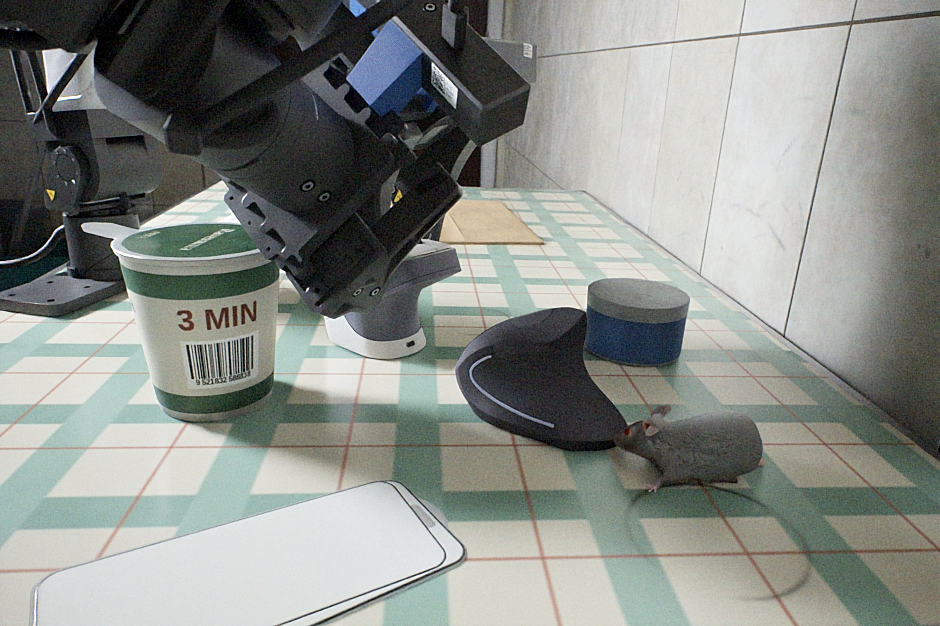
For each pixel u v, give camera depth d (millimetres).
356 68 335
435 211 344
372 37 471
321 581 287
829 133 556
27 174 2564
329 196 333
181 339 384
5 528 311
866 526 346
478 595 286
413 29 323
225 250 383
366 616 272
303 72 243
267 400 439
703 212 801
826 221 559
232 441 391
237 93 240
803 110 595
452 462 382
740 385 500
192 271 367
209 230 426
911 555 326
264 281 399
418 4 332
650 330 510
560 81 1629
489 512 340
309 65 242
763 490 371
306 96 298
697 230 817
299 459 377
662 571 306
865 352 509
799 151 600
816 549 326
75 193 578
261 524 321
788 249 616
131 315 573
